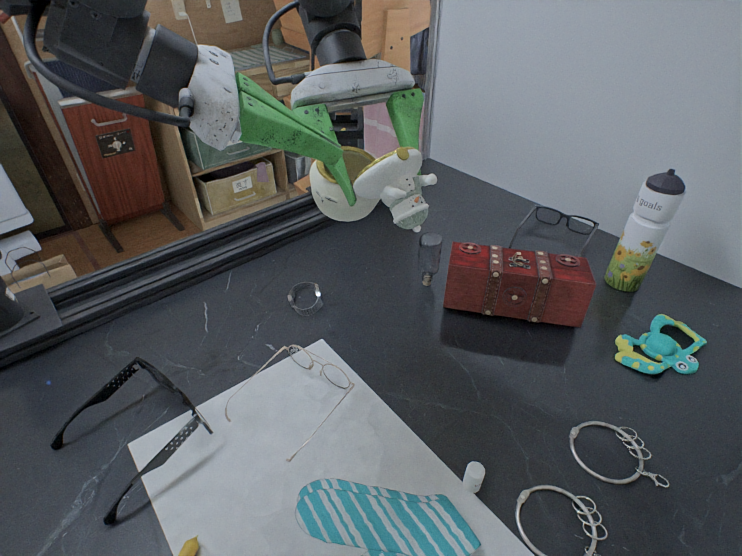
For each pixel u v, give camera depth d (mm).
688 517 503
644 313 767
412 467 546
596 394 633
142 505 509
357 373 660
